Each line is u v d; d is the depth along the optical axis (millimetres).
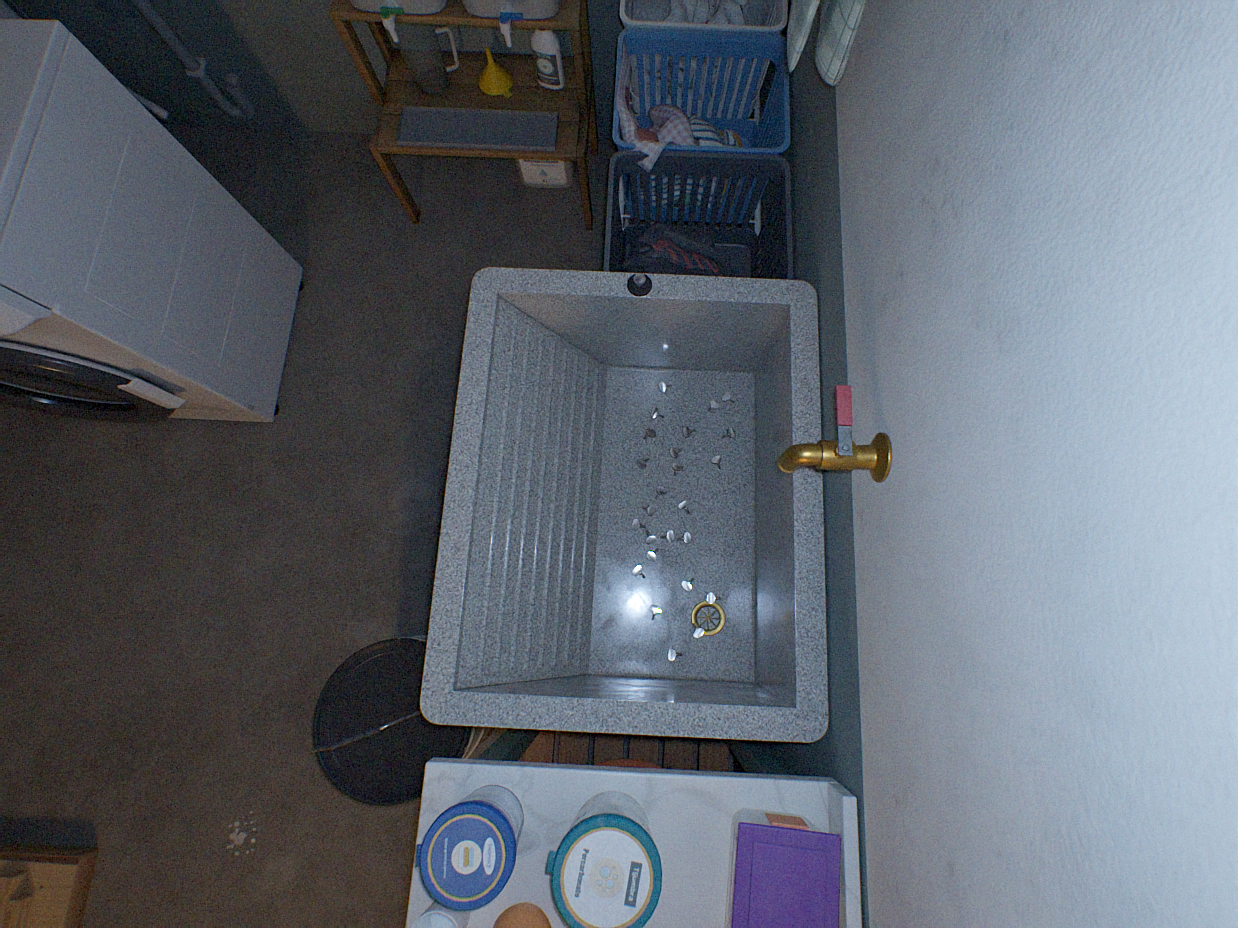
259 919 1501
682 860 752
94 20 1704
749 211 1343
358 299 1908
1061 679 391
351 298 1909
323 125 2032
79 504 1751
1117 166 366
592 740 1599
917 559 600
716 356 1198
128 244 1264
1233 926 276
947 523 545
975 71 534
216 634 1664
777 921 653
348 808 1560
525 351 1044
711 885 746
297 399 1828
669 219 1379
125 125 1250
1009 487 455
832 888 663
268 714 1614
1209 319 302
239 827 1550
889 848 632
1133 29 360
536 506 1040
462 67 1713
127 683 1634
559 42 1577
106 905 1509
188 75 1798
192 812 1558
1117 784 344
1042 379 423
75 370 1278
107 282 1220
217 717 1613
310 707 1618
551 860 643
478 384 946
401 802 1195
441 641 854
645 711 832
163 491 1760
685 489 1212
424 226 1972
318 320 1891
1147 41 349
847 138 879
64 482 1766
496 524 946
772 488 1051
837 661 818
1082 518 379
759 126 1447
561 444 1116
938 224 588
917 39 657
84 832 1548
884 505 687
